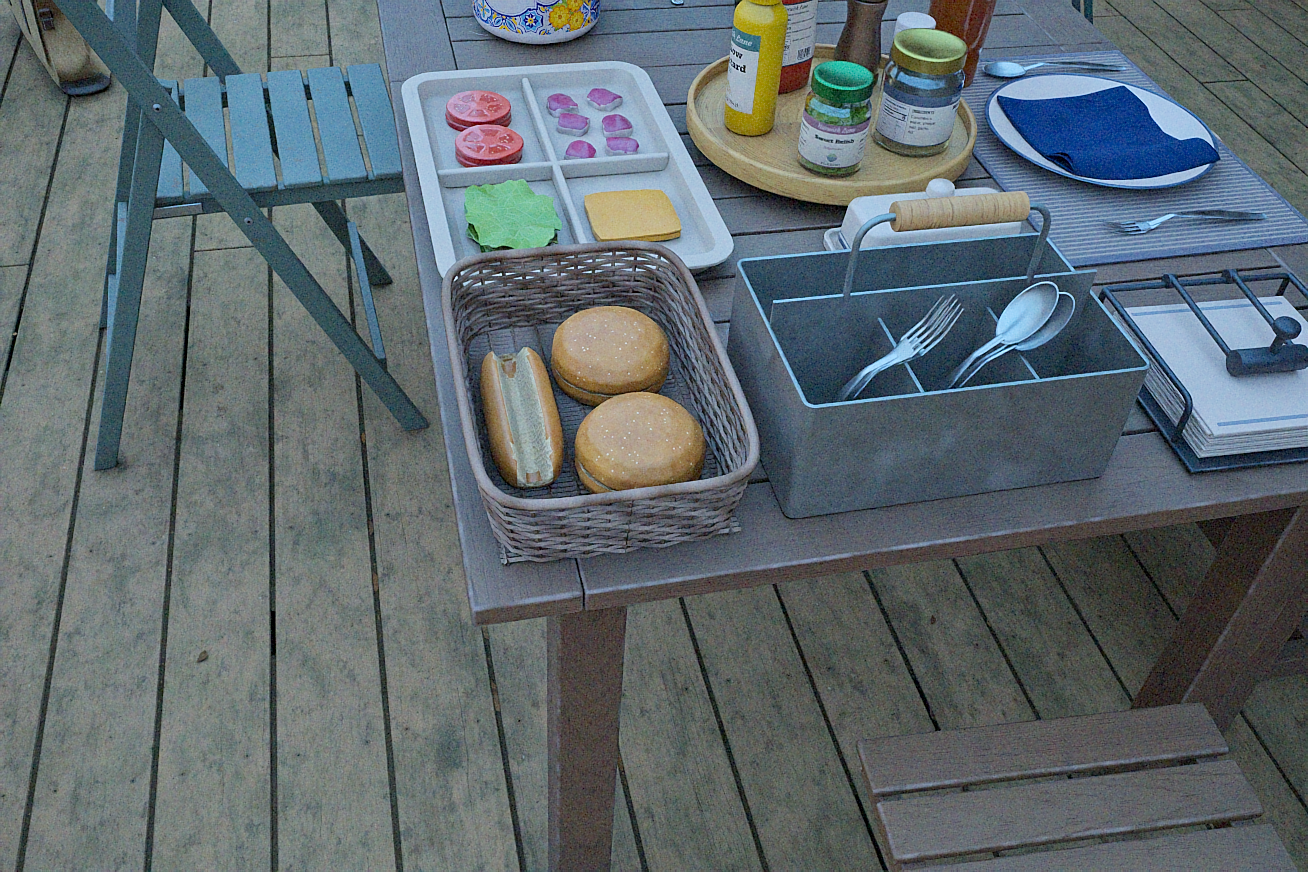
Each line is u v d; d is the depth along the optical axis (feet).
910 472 2.971
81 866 4.754
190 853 4.816
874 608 5.937
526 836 4.956
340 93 6.269
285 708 5.331
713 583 2.874
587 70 4.486
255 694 5.371
